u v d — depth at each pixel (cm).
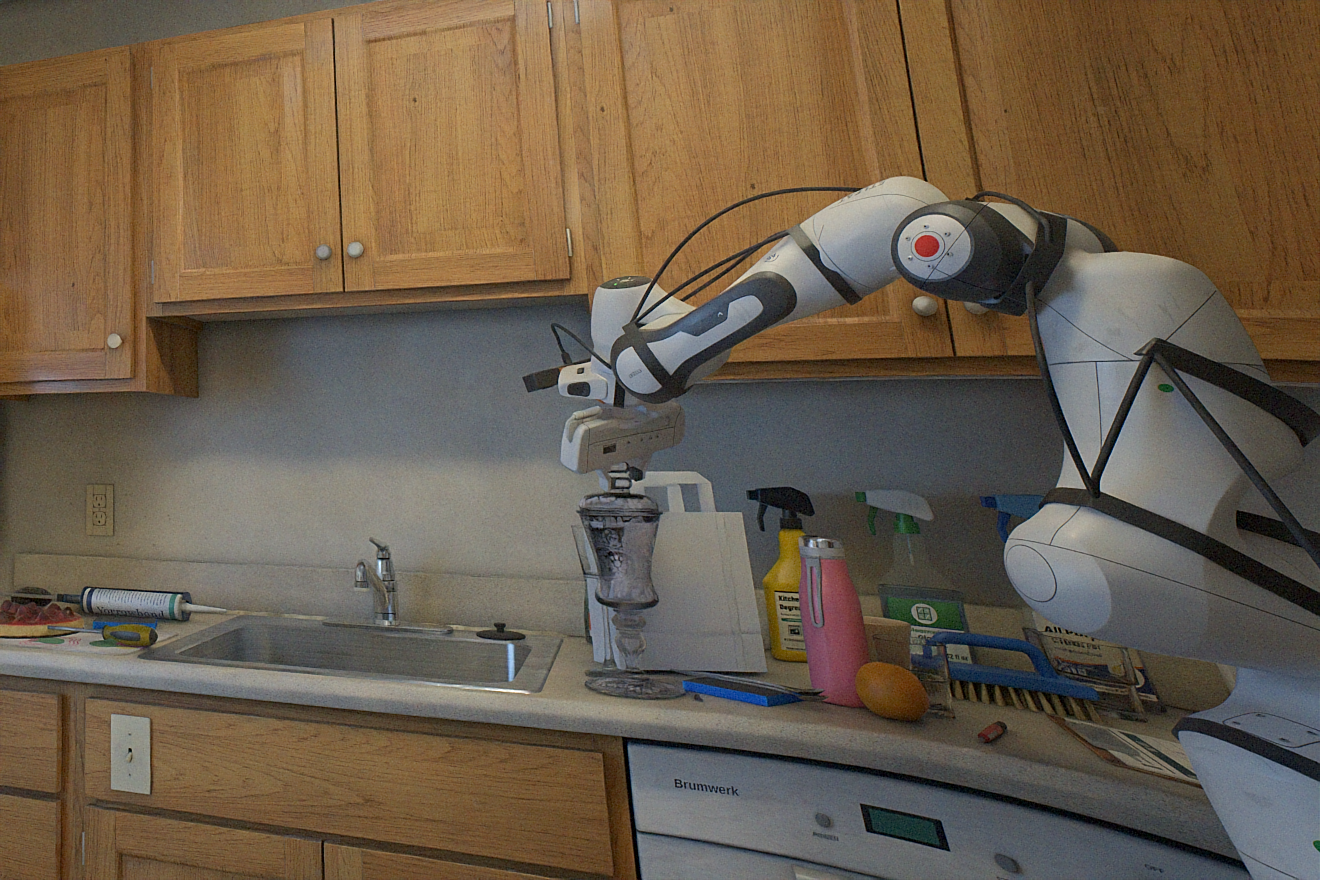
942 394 193.5
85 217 236.3
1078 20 169.9
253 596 235.6
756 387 205.4
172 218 227.2
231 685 172.1
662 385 143.7
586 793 150.7
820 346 174.8
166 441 252.8
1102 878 132.0
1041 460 186.9
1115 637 102.4
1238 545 101.3
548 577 214.1
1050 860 133.4
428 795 158.9
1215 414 103.1
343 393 237.6
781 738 141.4
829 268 130.5
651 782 148.7
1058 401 100.7
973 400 191.7
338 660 212.6
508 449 221.5
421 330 233.2
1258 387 103.2
